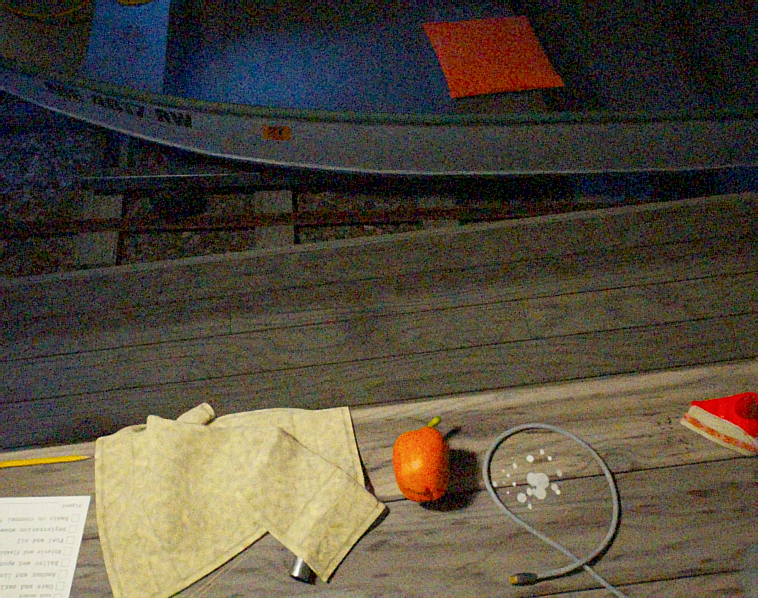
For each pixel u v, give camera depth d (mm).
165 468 924
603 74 2884
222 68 2729
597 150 2221
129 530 906
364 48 2848
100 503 941
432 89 2641
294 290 2223
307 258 2289
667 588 855
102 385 2072
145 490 927
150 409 2022
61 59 2602
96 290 2260
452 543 895
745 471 927
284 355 2097
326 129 2025
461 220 2833
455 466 949
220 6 2820
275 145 2119
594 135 2140
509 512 906
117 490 949
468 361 2057
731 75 2733
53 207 2721
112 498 944
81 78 1905
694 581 857
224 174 2549
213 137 2101
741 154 2339
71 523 931
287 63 2776
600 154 2245
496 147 2156
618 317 2114
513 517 902
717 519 896
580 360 2042
